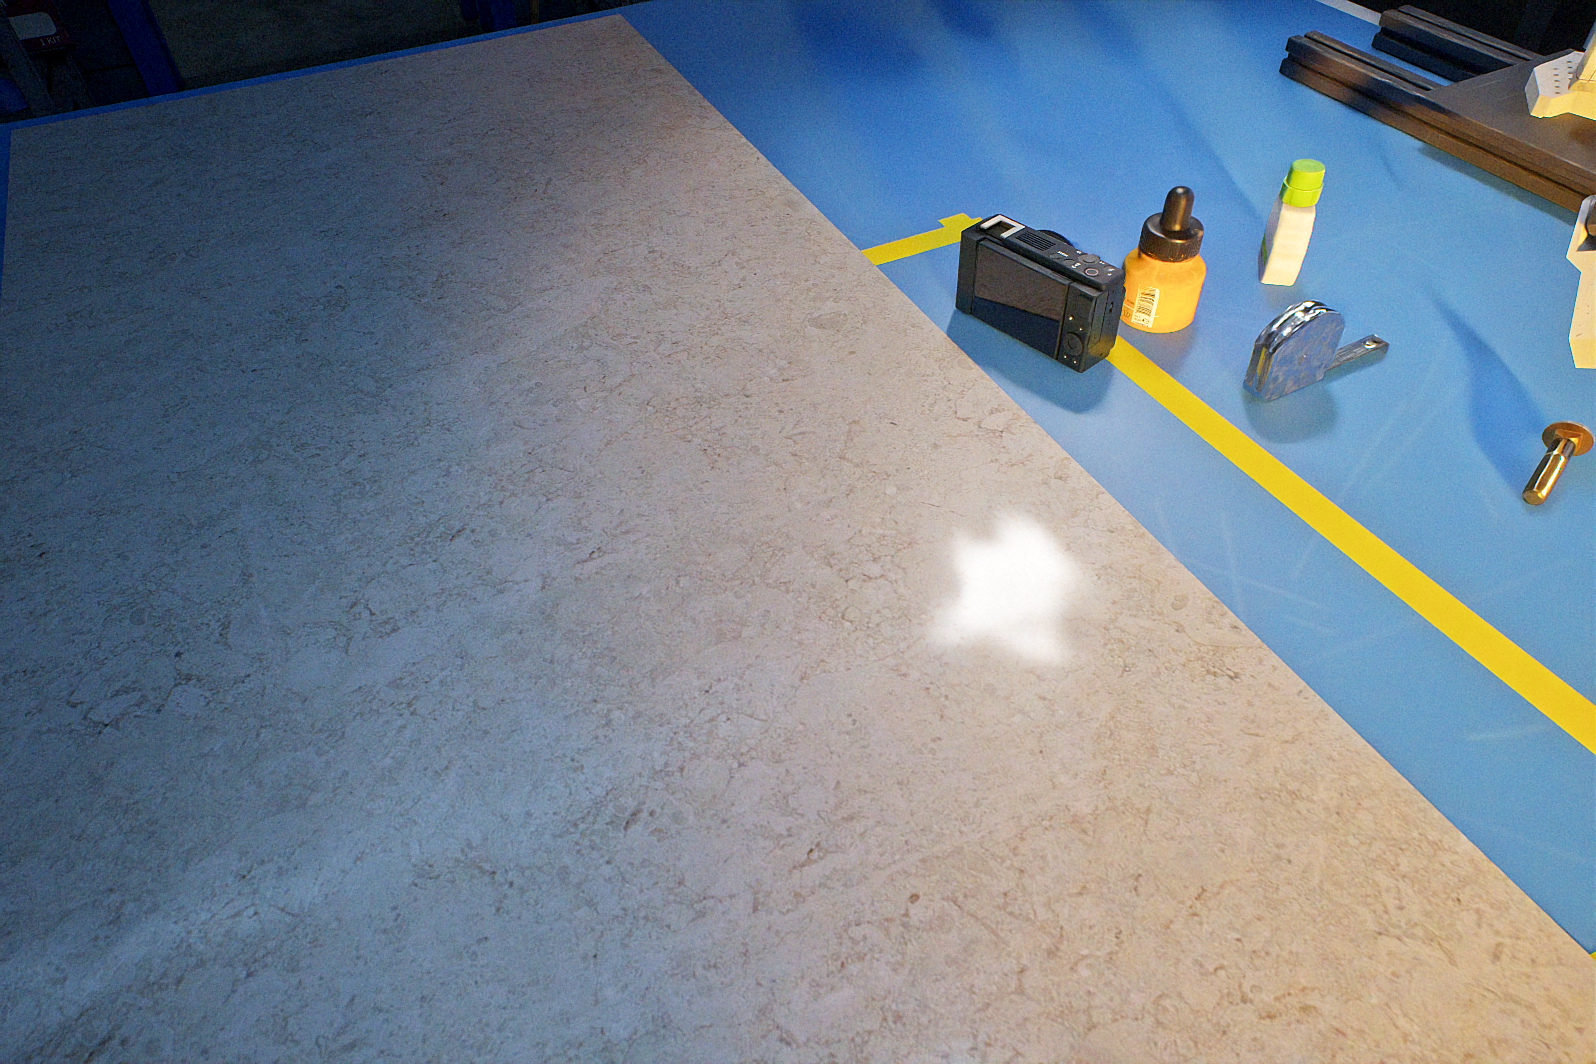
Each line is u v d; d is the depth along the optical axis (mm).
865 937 424
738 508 599
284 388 692
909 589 552
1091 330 652
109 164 922
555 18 3488
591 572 568
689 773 480
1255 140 883
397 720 506
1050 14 1089
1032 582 552
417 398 680
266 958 428
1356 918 423
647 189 862
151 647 544
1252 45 1014
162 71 3130
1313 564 556
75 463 647
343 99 1002
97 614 561
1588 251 583
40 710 519
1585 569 547
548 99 989
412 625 547
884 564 565
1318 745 478
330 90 1017
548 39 1089
